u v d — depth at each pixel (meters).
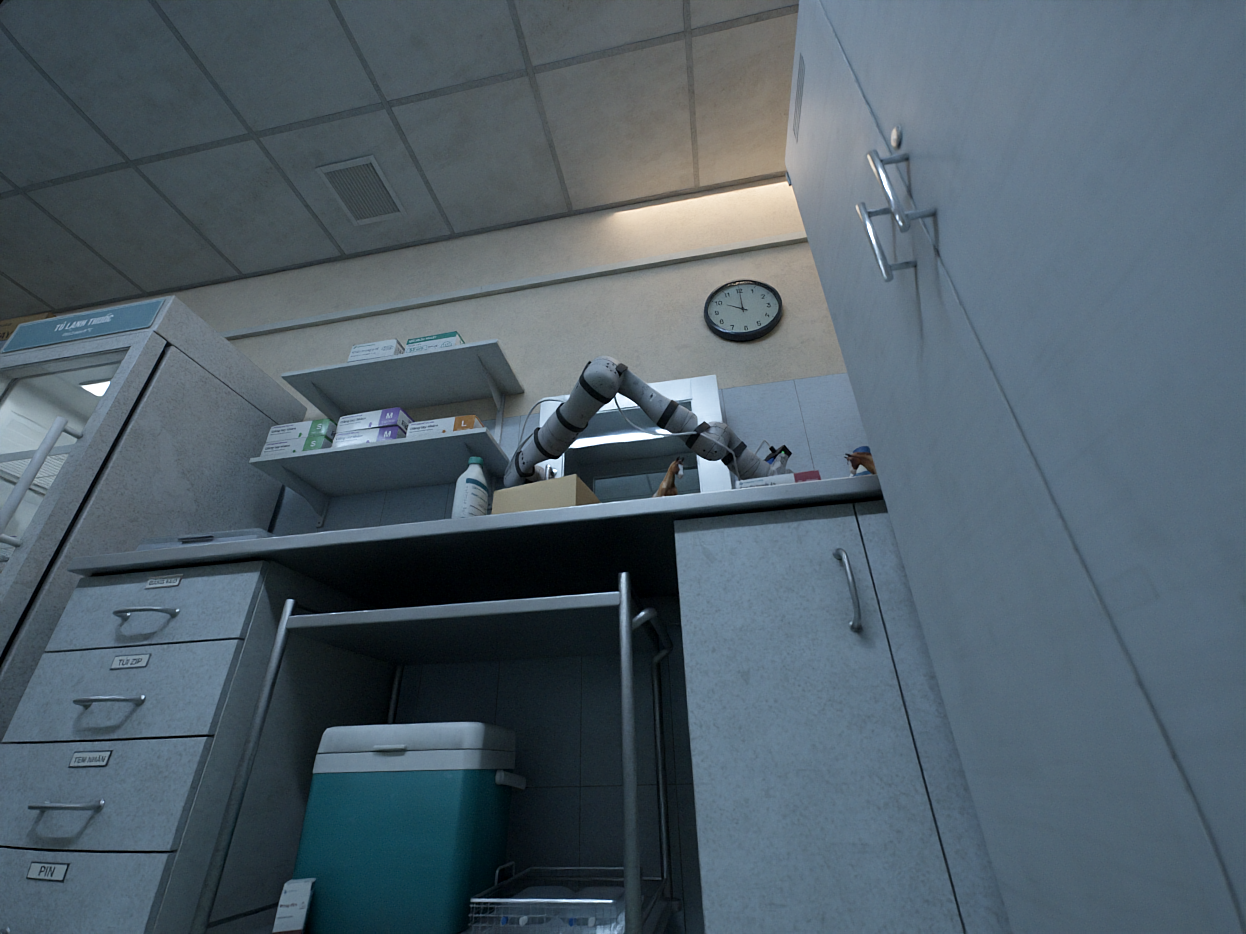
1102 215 0.374
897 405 0.785
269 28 1.837
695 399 1.668
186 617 1.121
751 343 1.926
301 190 2.343
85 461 1.333
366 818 1.005
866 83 0.770
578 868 1.140
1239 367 0.292
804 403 1.763
